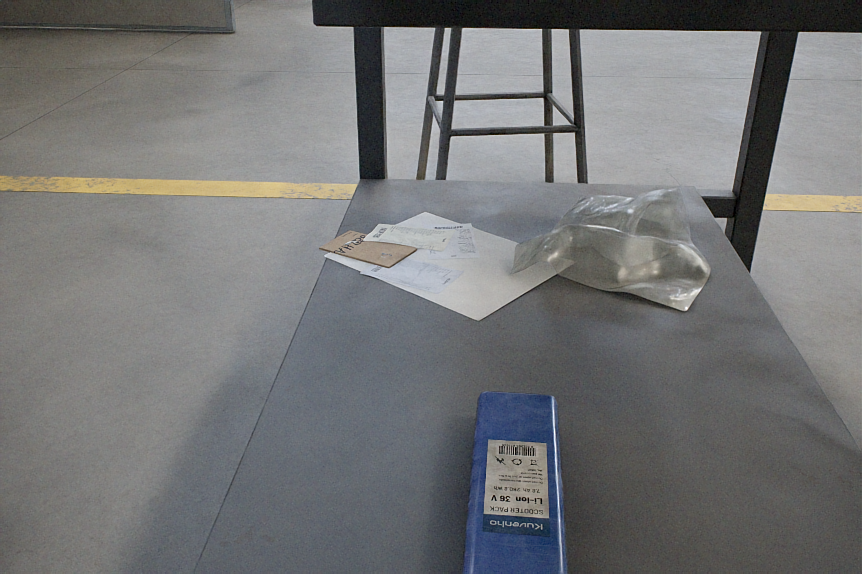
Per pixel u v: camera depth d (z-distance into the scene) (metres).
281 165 2.091
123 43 3.536
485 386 0.852
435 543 0.654
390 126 2.404
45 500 0.986
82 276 1.525
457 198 1.334
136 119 2.472
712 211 1.407
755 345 0.924
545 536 0.601
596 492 0.707
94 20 3.787
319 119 2.471
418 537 0.660
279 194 1.903
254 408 1.153
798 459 0.746
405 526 0.671
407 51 3.379
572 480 0.721
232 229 1.722
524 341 0.932
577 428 0.788
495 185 1.388
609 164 2.096
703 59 3.235
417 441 0.770
